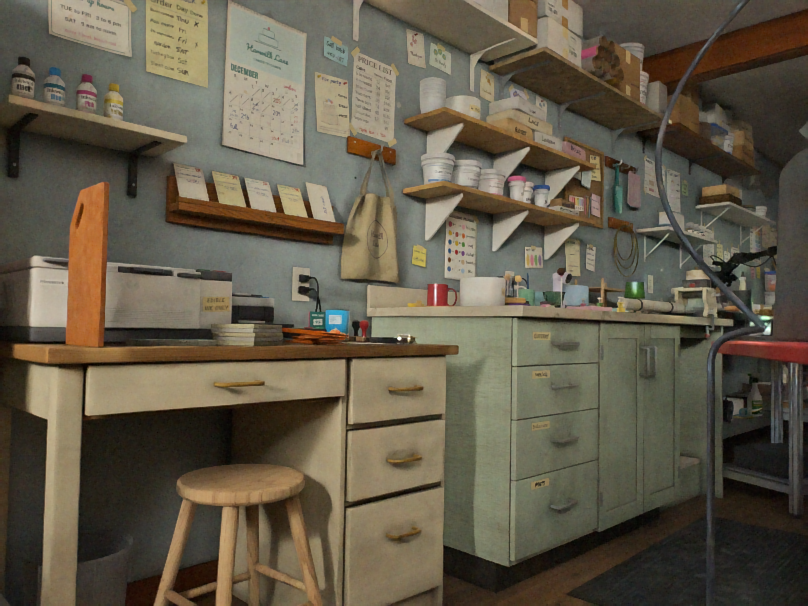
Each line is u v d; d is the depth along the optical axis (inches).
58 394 44.05
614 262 147.61
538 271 125.48
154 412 49.15
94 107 60.65
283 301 83.49
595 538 93.33
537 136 112.65
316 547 63.55
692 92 155.36
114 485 68.12
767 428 216.51
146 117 71.05
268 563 69.51
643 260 158.25
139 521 69.94
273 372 55.46
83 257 47.35
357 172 92.76
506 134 104.03
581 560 87.95
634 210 155.13
